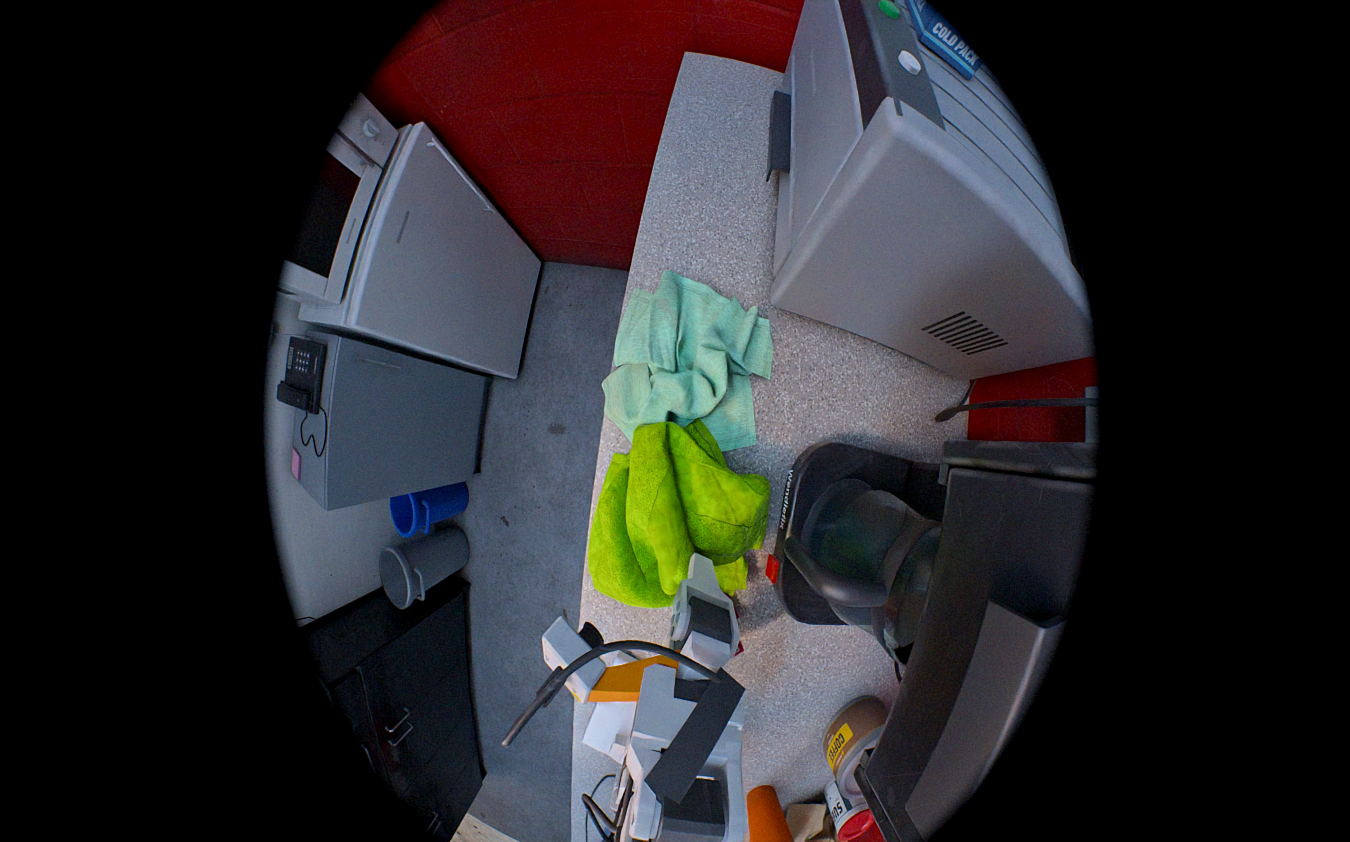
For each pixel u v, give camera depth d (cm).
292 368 37.0
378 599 76.2
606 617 31.2
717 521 24.8
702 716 10.4
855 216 15.2
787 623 31.2
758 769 30.3
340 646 47.3
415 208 49.1
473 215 71.5
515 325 110.7
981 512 8.1
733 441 31.7
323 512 54.8
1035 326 14.0
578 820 29.7
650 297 32.4
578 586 120.5
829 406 32.1
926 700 8.1
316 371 41.0
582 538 121.2
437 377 85.5
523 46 32.9
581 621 31.2
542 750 116.5
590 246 108.5
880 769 8.9
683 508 25.3
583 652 11.6
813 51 18.6
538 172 68.8
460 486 116.6
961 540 9.0
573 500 121.8
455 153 57.2
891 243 16.0
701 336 32.0
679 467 26.4
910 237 14.6
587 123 52.8
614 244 104.9
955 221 11.4
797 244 22.8
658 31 32.2
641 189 73.9
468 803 88.3
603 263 121.3
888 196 12.6
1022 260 10.2
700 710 10.6
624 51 36.1
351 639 52.7
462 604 110.6
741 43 32.2
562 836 113.1
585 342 124.2
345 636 51.7
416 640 77.3
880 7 8.9
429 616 86.7
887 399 32.1
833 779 29.7
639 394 30.5
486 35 28.7
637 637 31.1
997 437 26.4
